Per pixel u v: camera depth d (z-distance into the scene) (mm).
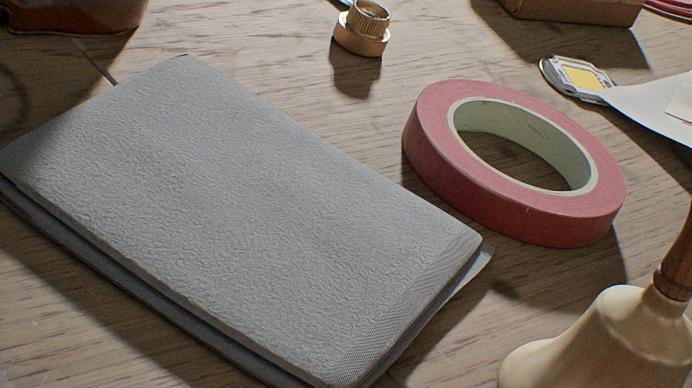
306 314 524
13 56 618
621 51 891
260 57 703
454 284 587
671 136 784
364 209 599
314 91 695
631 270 666
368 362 515
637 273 665
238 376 499
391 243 585
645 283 660
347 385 501
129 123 585
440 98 694
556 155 720
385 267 569
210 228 546
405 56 766
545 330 596
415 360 545
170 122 598
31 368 463
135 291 510
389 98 718
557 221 644
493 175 649
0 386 451
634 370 514
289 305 525
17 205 524
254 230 556
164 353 494
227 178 580
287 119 640
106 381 472
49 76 616
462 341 567
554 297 620
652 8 980
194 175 571
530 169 712
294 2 771
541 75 813
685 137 789
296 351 505
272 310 519
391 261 574
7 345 468
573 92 806
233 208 563
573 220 647
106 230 522
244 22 728
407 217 608
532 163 718
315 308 529
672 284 511
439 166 651
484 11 861
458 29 823
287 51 719
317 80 706
